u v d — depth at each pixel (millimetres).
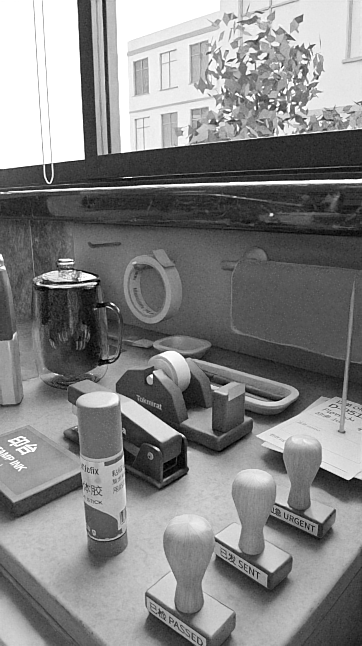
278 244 595
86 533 315
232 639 235
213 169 830
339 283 483
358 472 353
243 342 664
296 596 261
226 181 808
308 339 517
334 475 376
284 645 232
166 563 288
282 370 606
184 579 227
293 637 238
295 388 549
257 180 767
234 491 266
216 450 411
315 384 559
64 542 306
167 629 241
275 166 747
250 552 273
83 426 272
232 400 416
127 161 974
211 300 688
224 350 687
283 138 728
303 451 298
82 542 306
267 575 260
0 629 270
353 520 323
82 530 318
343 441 398
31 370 615
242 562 273
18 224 1067
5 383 503
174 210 648
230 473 382
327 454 379
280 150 735
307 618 248
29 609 284
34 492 336
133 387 469
